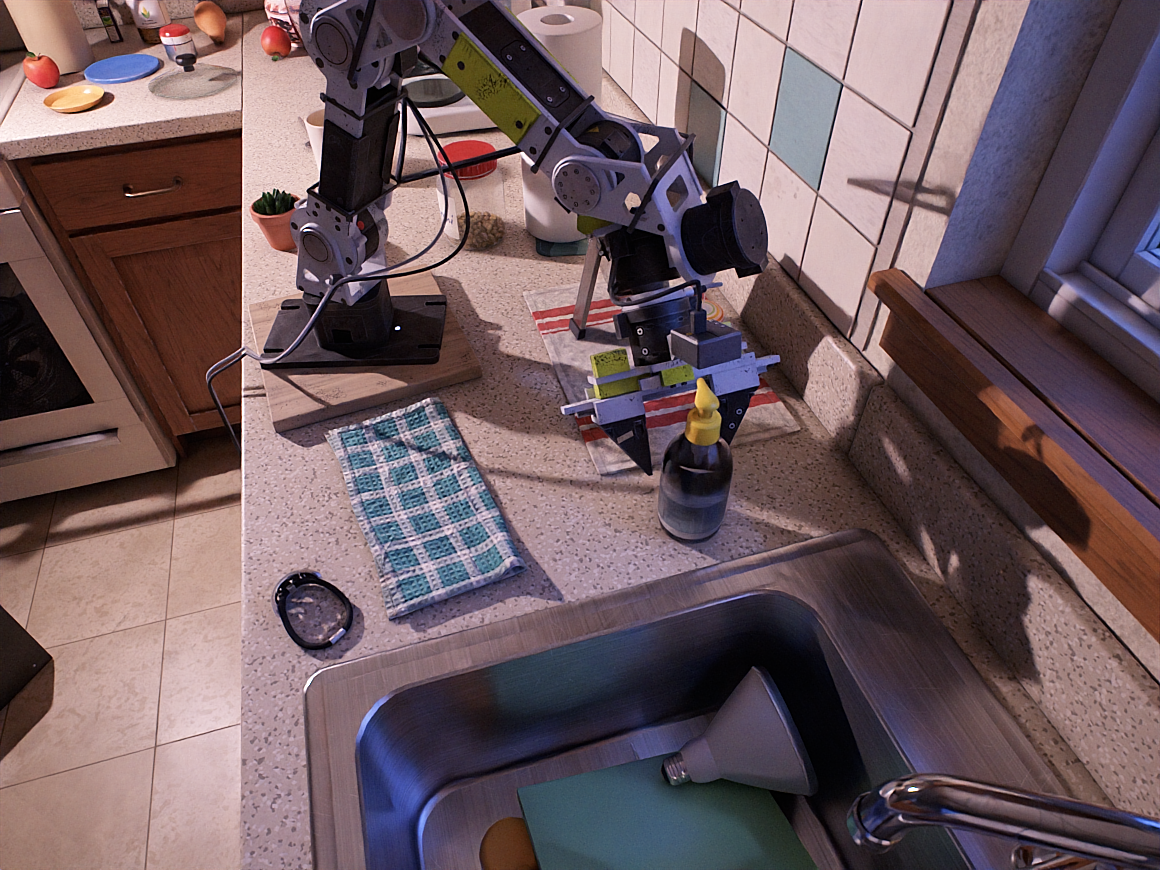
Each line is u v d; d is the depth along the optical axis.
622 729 0.791
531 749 0.764
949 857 0.554
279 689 0.640
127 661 1.679
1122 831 0.319
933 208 0.634
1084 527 0.541
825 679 0.681
